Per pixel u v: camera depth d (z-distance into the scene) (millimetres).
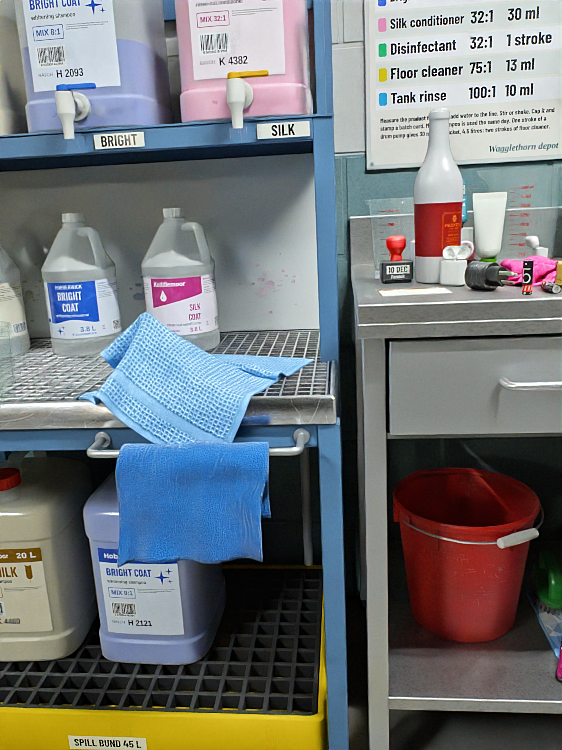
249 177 1466
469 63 1405
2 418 1062
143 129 1157
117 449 1066
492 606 1250
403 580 1502
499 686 1164
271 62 1132
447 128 1087
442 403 980
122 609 1329
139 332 1065
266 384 1081
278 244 1497
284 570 1679
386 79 1428
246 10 1114
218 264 1522
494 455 1629
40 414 1054
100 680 1332
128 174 1489
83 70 1162
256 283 1525
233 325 1555
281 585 1613
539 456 1619
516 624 1328
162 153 1480
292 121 1131
